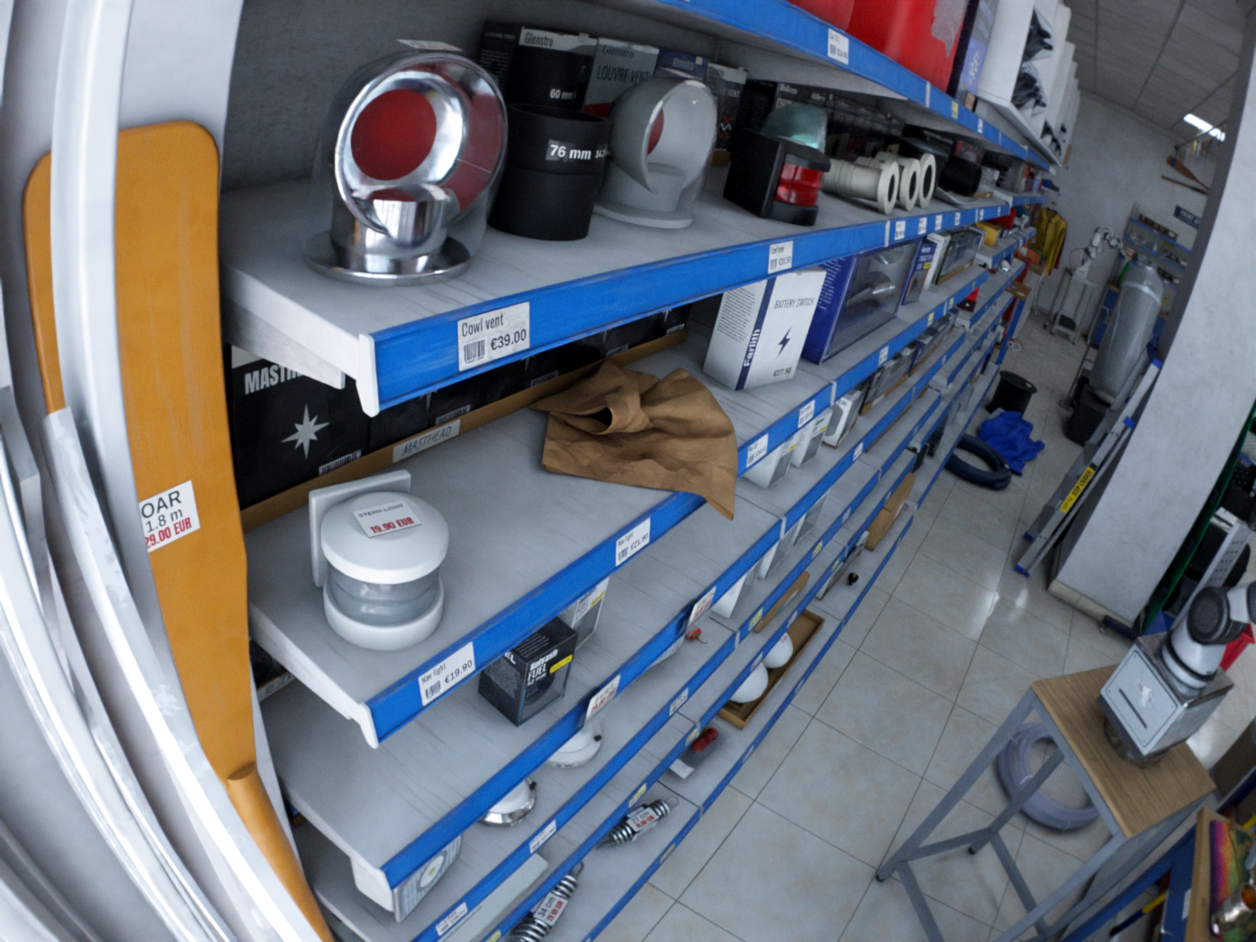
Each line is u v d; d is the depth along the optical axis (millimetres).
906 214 1261
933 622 3066
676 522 879
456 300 446
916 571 3369
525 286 488
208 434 428
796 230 845
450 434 857
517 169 557
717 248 669
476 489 792
